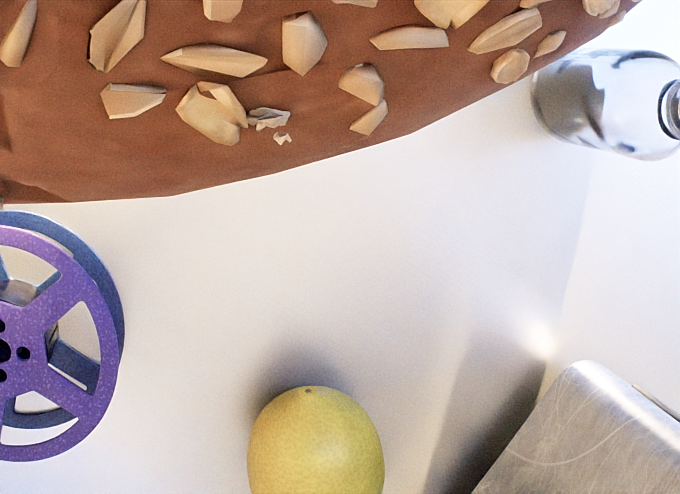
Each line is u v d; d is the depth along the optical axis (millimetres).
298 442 259
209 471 307
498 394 326
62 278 245
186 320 290
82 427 259
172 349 291
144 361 290
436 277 307
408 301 307
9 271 270
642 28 300
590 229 317
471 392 323
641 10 298
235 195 282
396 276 303
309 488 258
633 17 298
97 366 284
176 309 288
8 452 255
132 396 292
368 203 293
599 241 319
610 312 329
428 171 295
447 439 327
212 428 303
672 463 224
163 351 291
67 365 281
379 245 298
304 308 298
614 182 314
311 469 257
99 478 298
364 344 307
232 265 288
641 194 318
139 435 297
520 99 296
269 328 297
